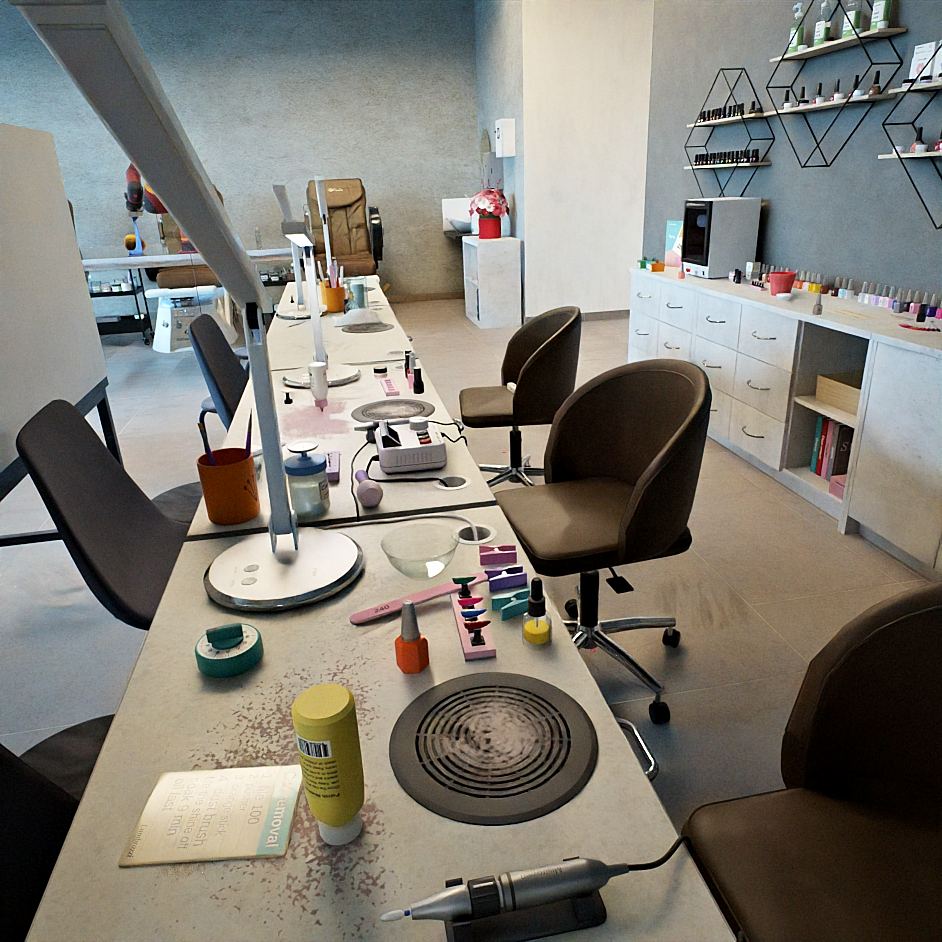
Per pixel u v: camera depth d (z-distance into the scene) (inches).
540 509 70.88
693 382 66.56
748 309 122.42
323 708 20.42
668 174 182.94
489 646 30.50
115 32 13.40
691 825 37.69
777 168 138.77
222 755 25.81
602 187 249.59
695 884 20.41
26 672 81.66
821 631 82.90
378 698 28.34
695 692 74.04
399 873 21.11
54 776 42.56
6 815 29.54
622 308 266.92
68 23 12.96
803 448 117.59
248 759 25.58
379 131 298.95
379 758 25.37
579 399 76.76
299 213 304.57
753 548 101.68
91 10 12.68
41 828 30.93
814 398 112.42
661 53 179.76
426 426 52.79
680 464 60.72
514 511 71.53
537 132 239.11
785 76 133.49
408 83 294.52
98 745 44.83
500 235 261.49
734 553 100.57
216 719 27.59
